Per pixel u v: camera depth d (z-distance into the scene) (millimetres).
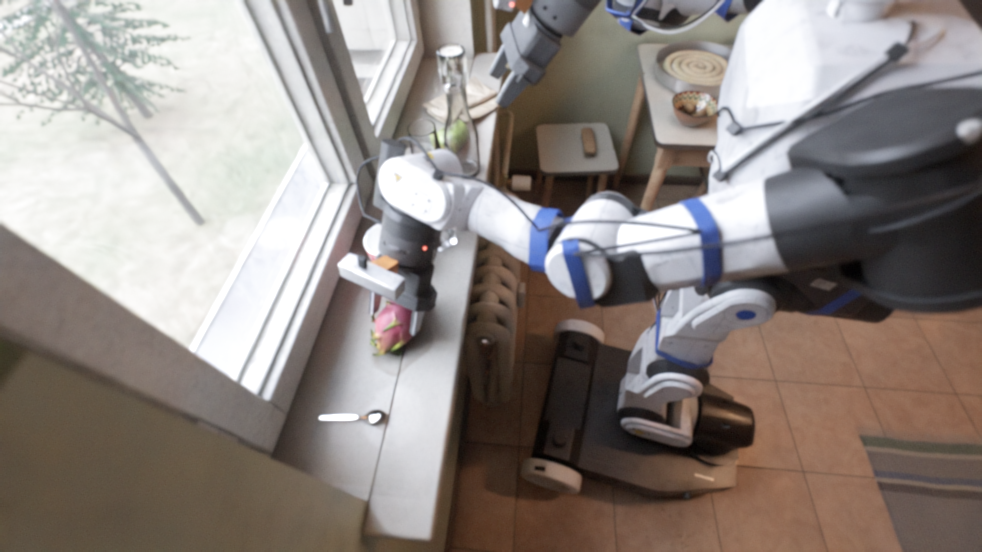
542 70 624
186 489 265
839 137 328
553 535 1358
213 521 290
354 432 653
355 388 694
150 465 238
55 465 189
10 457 172
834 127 346
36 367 179
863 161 292
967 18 376
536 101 1961
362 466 624
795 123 392
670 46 1589
